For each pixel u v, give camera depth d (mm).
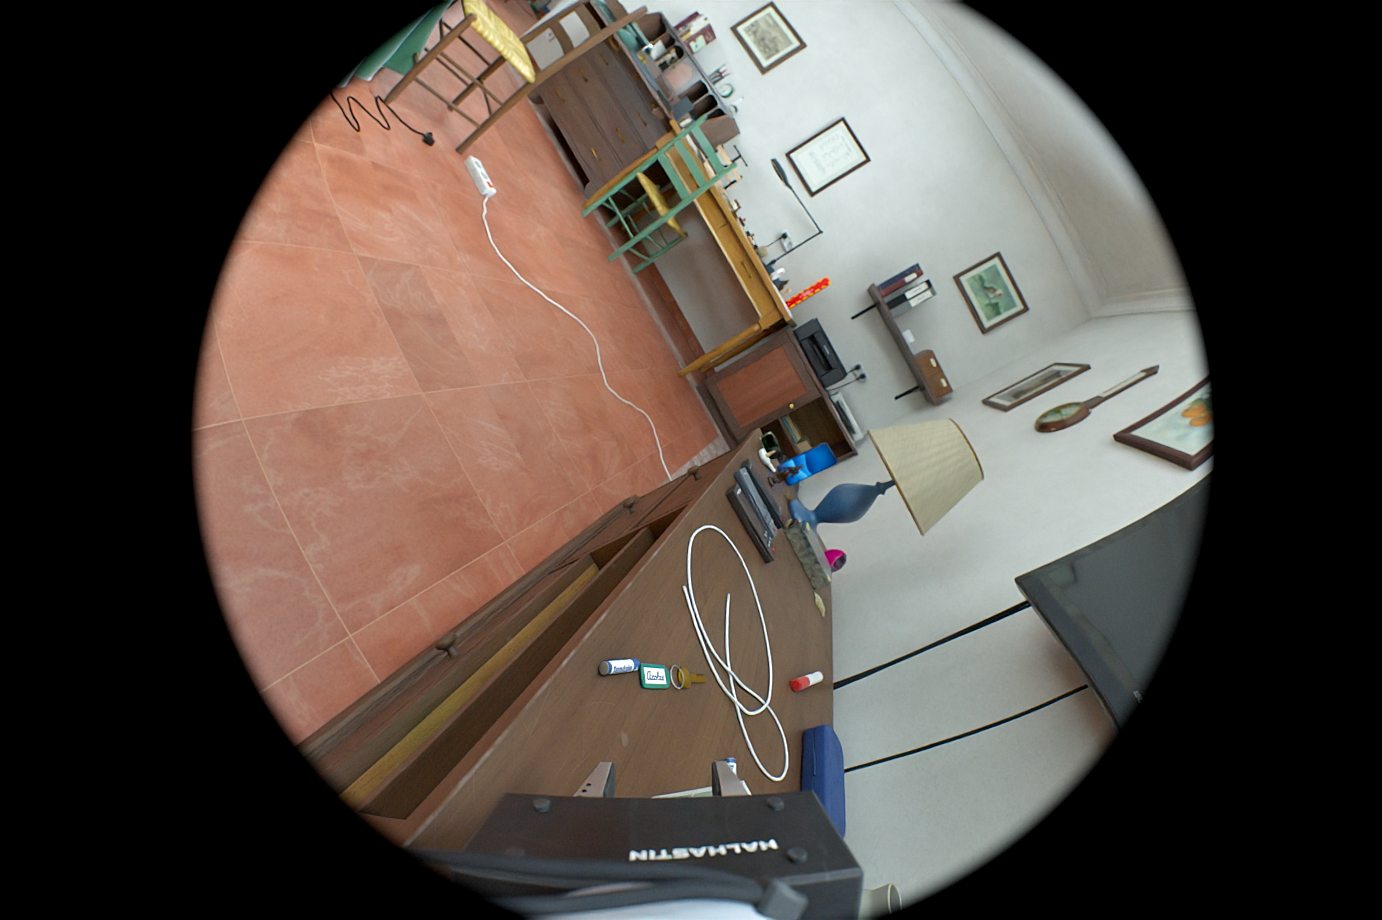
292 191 854
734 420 2873
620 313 2382
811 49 2731
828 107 2791
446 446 986
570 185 2691
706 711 445
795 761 552
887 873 509
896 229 2845
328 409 768
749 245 2443
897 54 2600
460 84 1939
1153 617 493
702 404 2906
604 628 380
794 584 916
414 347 1029
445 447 982
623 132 2693
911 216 2804
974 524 1268
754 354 2759
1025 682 688
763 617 693
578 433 1486
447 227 1361
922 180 2740
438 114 1623
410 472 872
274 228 783
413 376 989
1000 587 954
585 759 294
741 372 2808
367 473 786
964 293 2792
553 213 2222
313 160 941
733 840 128
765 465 1200
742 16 2788
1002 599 915
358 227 1016
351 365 852
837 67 2718
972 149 2616
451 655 630
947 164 2678
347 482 743
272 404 672
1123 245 2082
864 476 2269
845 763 745
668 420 2248
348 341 868
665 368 2599
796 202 2974
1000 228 2672
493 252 1543
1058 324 2688
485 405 1161
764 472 1152
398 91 1284
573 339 1773
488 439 1114
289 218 828
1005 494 1321
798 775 540
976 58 2316
